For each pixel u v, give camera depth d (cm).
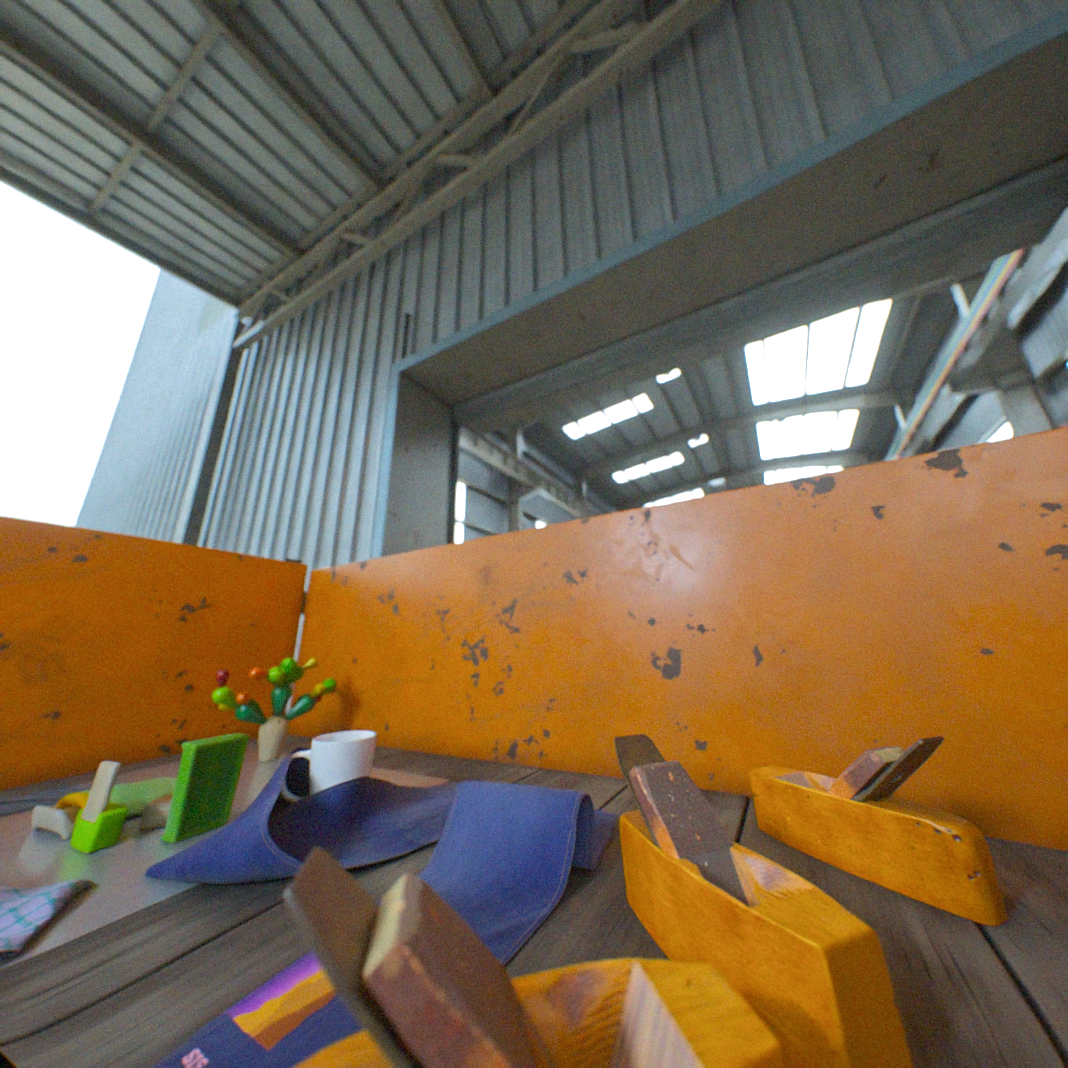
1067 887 42.2
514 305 238.3
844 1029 22.0
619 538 87.0
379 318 315.3
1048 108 157.1
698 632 74.7
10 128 293.5
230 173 321.6
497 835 44.4
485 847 43.9
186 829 54.8
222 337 491.6
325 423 321.0
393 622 114.6
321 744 55.7
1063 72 147.6
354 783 55.3
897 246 196.3
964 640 57.7
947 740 56.3
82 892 44.1
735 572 74.1
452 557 109.5
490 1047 15.2
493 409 312.2
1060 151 170.4
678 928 30.5
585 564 89.5
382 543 244.3
